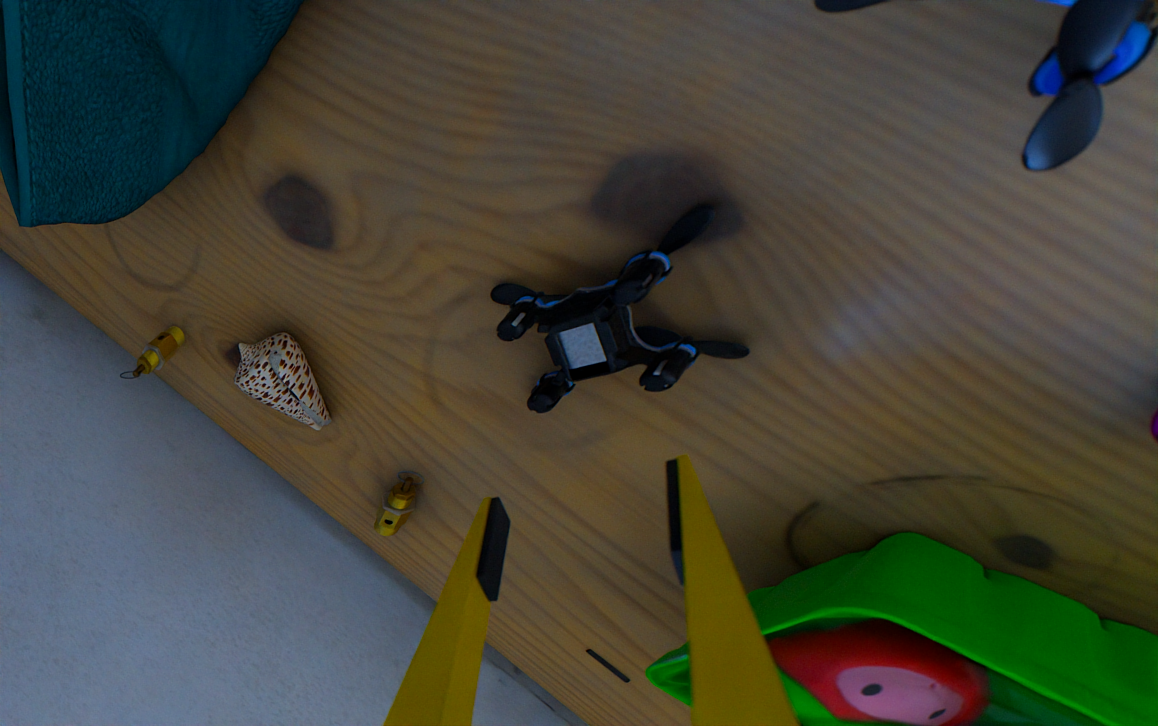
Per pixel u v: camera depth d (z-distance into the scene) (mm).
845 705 167
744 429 180
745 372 170
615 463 216
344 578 378
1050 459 141
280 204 238
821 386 161
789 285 151
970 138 119
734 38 130
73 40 198
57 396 412
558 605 284
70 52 201
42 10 191
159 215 289
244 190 245
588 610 273
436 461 275
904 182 128
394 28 172
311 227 236
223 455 402
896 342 145
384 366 258
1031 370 134
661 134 149
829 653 167
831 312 150
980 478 152
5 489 390
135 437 404
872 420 158
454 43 165
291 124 212
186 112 215
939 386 145
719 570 100
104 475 395
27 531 382
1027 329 130
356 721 351
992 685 152
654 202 159
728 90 136
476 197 187
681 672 203
